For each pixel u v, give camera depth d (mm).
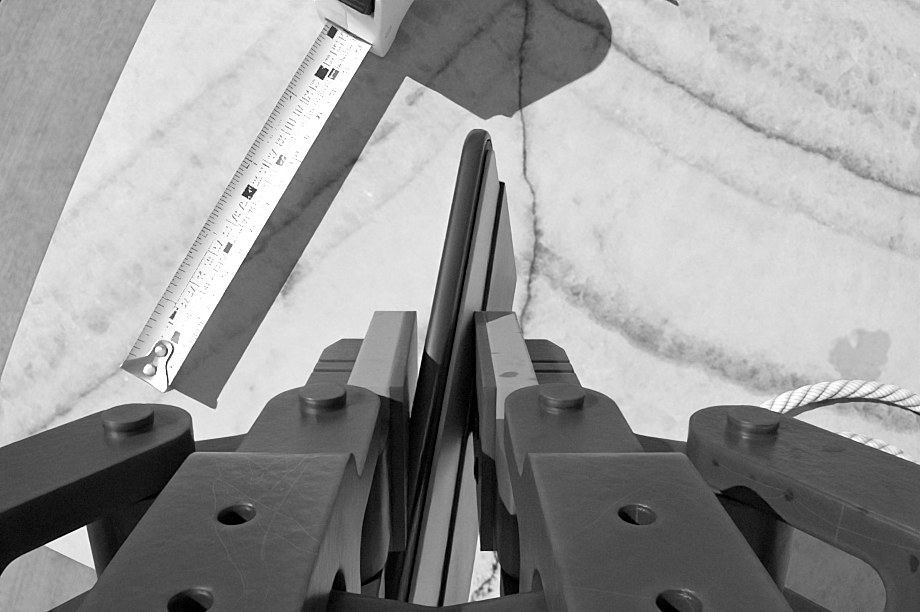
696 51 296
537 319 290
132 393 280
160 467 67
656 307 293
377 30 259
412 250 287
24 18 281
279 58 286
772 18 298
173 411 75
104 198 281
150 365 269
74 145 282
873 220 299
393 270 287
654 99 294
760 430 69
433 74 289
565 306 291
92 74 282
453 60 290
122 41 283
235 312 283
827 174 298
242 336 283
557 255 291
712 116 295
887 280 299
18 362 278
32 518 57
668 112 294
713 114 296
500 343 100
